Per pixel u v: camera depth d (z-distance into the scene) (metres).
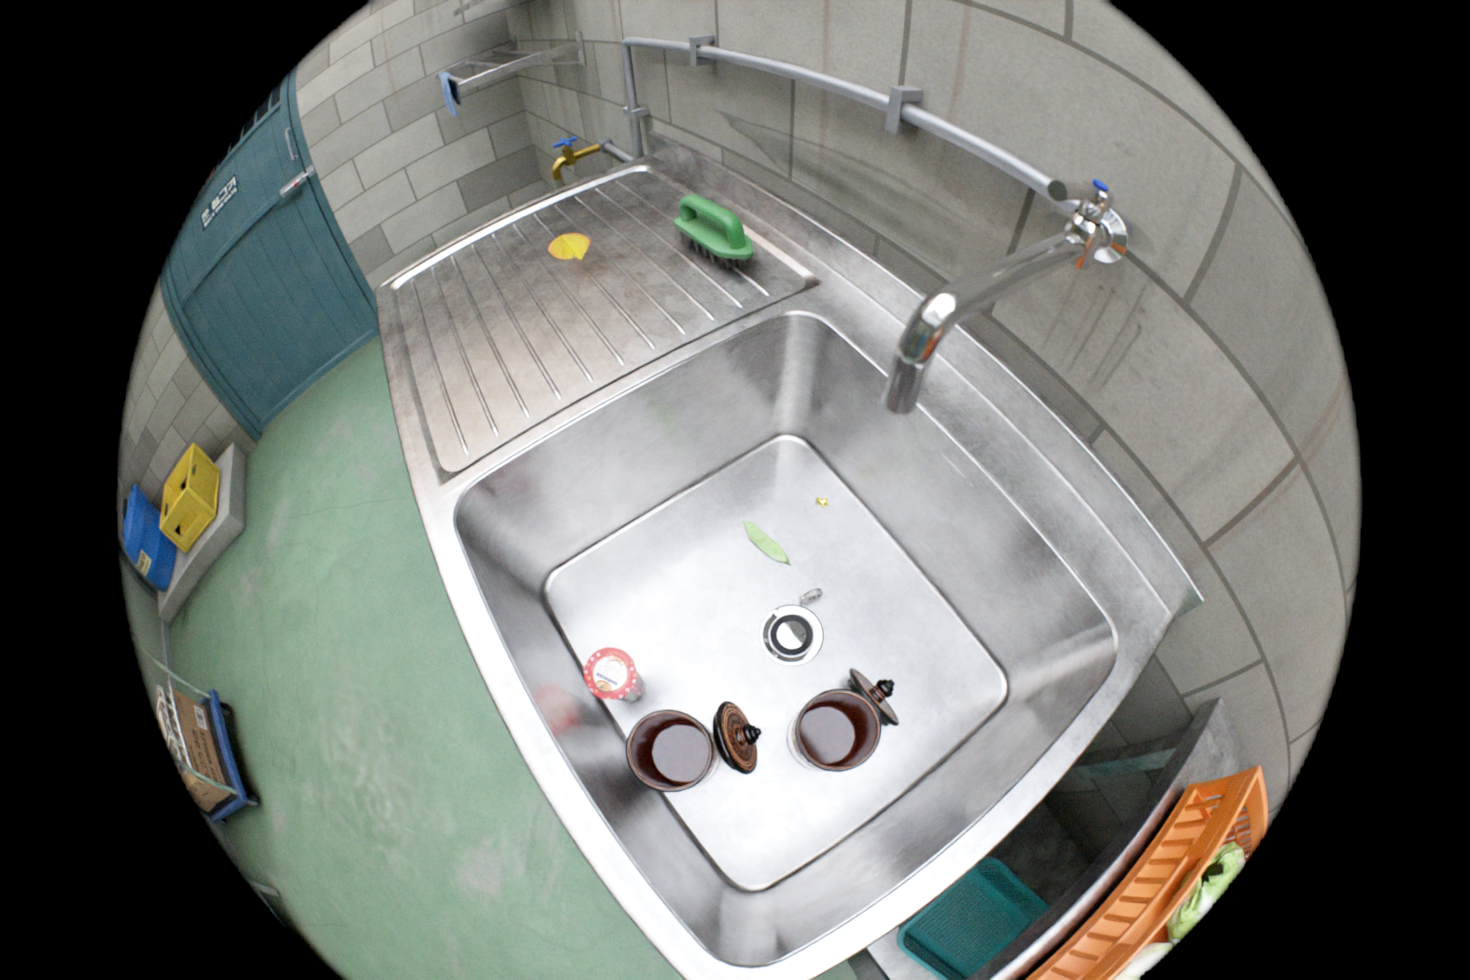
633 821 0.473
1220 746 0.380
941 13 0.314
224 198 0.792
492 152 1.713
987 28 0.290
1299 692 0.254
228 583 1.443
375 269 1.760
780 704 0.719
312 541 1.549
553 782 0.423
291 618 1.392
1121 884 0.315
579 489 0.722
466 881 1.023
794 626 0.772
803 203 0.749
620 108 1.020
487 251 0.843
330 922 0.781
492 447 0.615
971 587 0.709
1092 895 0.327
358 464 1.714
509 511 0.662
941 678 0.726
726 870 0.599
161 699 0.581
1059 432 0.541
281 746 1.140
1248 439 0.309
